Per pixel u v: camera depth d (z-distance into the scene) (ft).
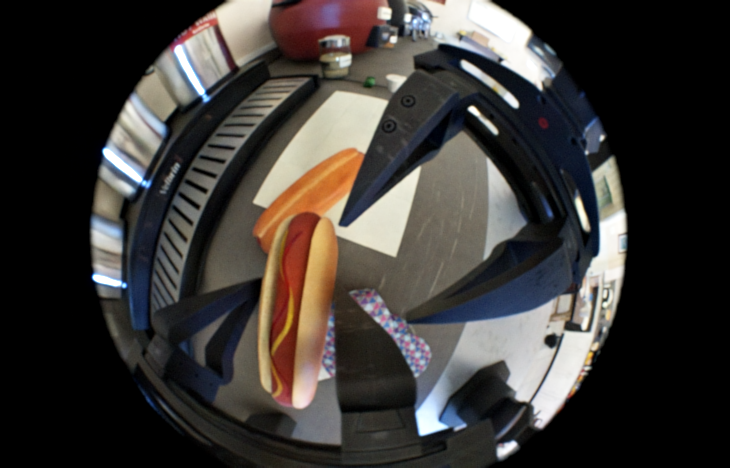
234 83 0.455
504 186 0.964
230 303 0.215
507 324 0.721
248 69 0.460
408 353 0.452
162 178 0.342
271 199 0.571
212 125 0.508
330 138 0.643
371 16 0.424
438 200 0.591
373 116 0.688
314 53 0.751
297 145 0.632
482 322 0.734
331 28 0.497
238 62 0.644
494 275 0.202
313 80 0.667
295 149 0.627
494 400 0.372
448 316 0.176
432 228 0.565
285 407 0.375
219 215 0.518
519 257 0.202
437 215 0.577
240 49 0.534
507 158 0.188
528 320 0.714
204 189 0.533
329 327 0.446
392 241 0.547
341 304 0.227
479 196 0.608
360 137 0.648
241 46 0.508
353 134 0.651
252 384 0.393
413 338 0.466
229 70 0.368
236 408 0.326
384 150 0.182
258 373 0.413
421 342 0.462
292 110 0.656
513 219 0.900
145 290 0.286
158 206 0.363
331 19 0.406
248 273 0.507
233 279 0.498
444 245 0.552
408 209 0.575
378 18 0.460
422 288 0.516
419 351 0.453
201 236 0.452
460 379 0.640
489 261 0.216
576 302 0.907
